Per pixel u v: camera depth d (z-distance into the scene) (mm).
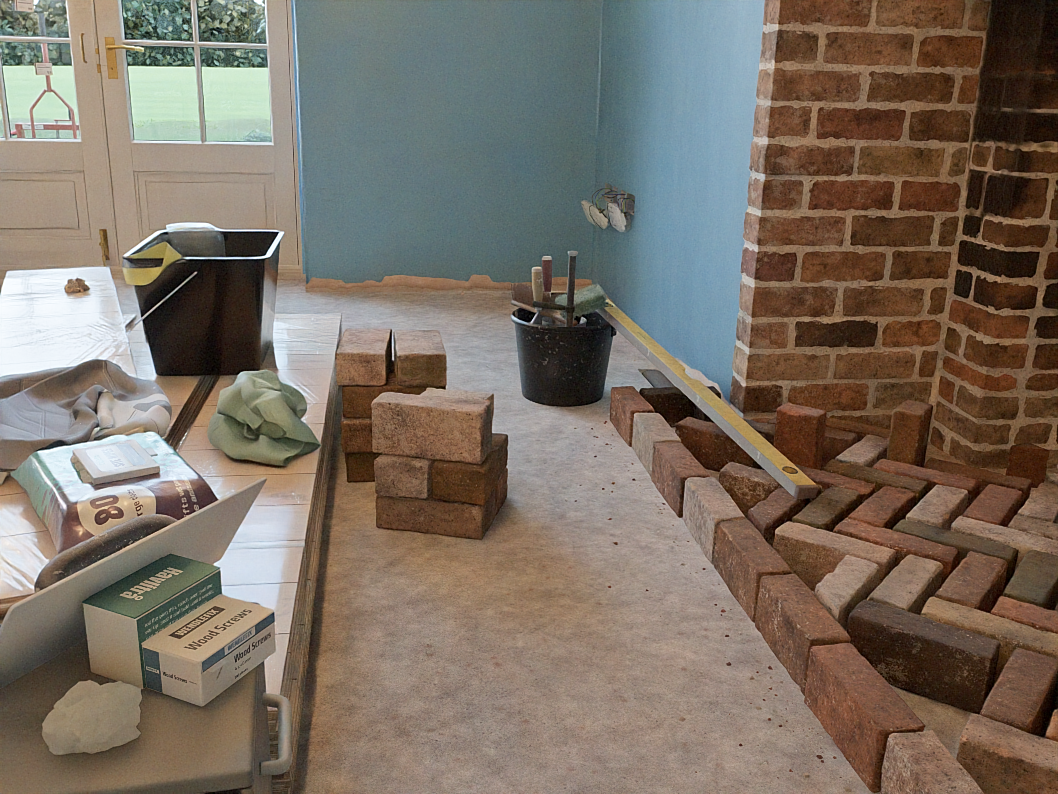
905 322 2724
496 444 2263
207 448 2079
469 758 1464
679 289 3372
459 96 4451
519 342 3076
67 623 1009
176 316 2499
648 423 2603
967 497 2210
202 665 956
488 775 1429
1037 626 1664
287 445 2041
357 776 1420
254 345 2561
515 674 1674
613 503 2368
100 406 1719
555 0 4390
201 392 2578
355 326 3995
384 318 4140
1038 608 1715
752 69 2675
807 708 1602
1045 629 1657
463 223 4618
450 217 4602
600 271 4586
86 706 888
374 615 1847
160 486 1293
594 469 2574
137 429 1613
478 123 4497
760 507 2101
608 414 3005
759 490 2254
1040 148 2407
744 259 2691
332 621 1823
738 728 1548
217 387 2486
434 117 4462
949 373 2734
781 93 2493
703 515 2115
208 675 968
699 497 2144
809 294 2660
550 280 3176
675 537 2198
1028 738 1365
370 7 4291
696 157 3163
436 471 2132
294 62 4637
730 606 1911
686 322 3302
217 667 967
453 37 4374
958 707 1605
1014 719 1407
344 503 2330
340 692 1613
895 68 2518
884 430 2596
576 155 4601
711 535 2058
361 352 2359
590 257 4751
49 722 881
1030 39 2367
